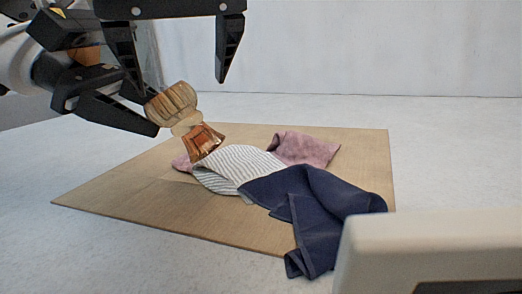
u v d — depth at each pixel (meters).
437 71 0.751
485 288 0.104
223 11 0.224
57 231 0.319
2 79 0.276
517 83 0.679
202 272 0.244
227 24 0.240
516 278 0.098
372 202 0.275
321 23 0.853
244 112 0.770
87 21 0.266
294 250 0.243
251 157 0.423
